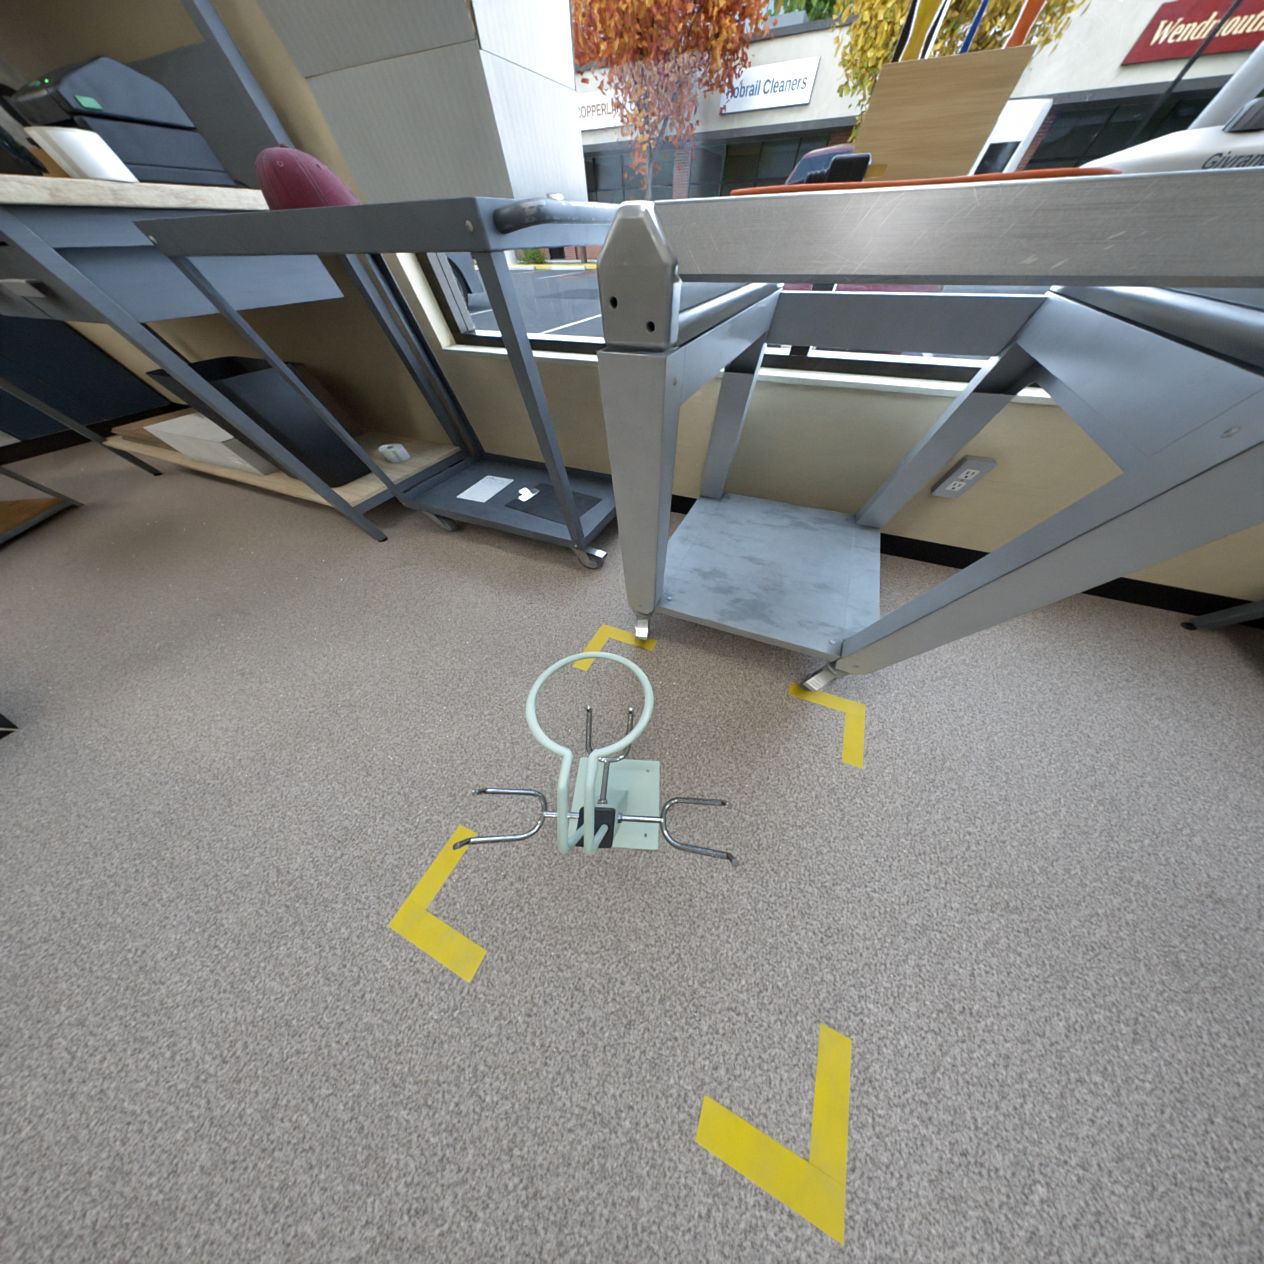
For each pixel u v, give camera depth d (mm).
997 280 195
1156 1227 366
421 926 538
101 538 1281
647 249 228
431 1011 479
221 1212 382
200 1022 476
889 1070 438
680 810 640
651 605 741
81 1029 474
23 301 668
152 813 654
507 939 527
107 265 599
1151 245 166
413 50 347
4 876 592
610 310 268
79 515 1395
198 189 621
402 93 377
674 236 225
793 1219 373
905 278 206
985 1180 386
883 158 396
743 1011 473
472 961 511
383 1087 437
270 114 666
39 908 562
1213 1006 468
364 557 1172
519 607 999
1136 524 265
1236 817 615
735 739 727
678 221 219
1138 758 686
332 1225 376
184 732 762
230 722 776
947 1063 441
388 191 461
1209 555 789
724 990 487
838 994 482
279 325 1211
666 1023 467
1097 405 328
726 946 517
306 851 608
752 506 996
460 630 945
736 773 681
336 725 766
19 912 559
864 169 257
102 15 659
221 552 1208
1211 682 795
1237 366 231
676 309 262
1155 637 883
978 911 538
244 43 623
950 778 668
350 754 722
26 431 1734
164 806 661
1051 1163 392
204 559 1182
